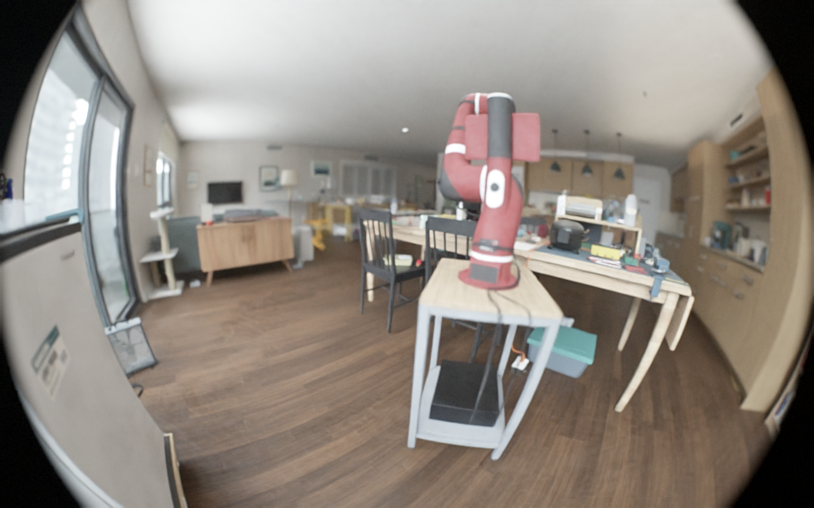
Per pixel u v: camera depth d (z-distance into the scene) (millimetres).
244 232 2291
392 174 8387
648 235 3789
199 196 4136
